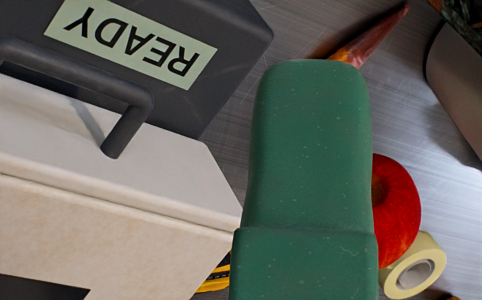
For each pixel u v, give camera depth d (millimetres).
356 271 104
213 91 371
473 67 499
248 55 365
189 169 353
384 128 571
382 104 554
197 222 335
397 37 520
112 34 331
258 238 108
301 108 127
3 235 299
